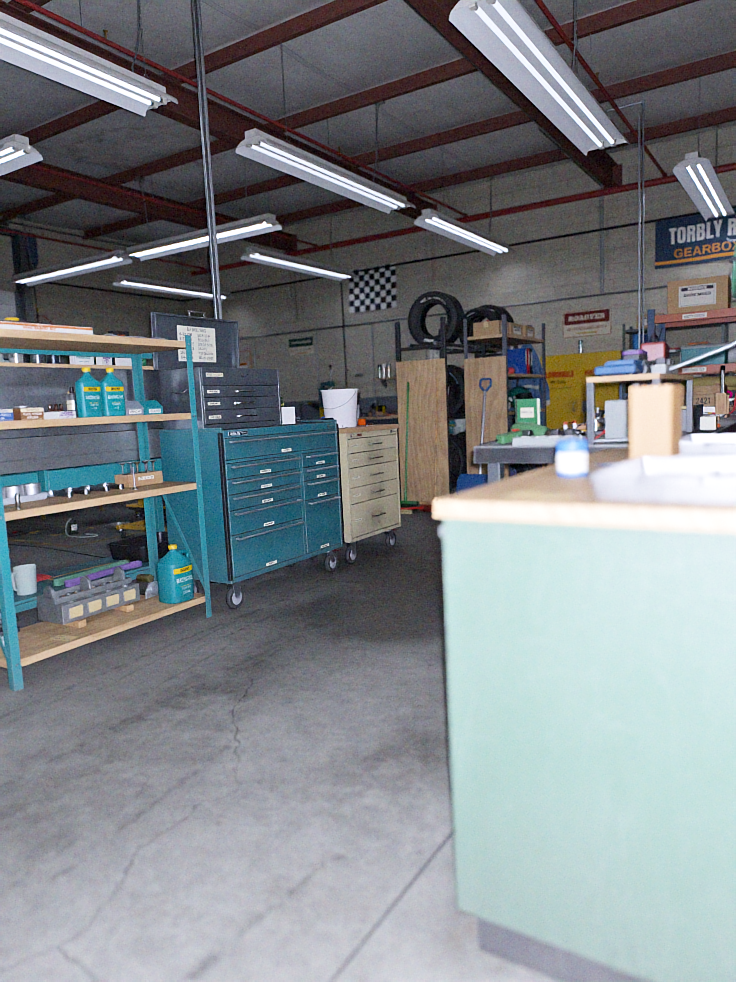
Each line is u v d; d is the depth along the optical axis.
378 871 1.629
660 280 9.294
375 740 2.267
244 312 13.154
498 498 1.275
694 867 1.128
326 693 2.659
